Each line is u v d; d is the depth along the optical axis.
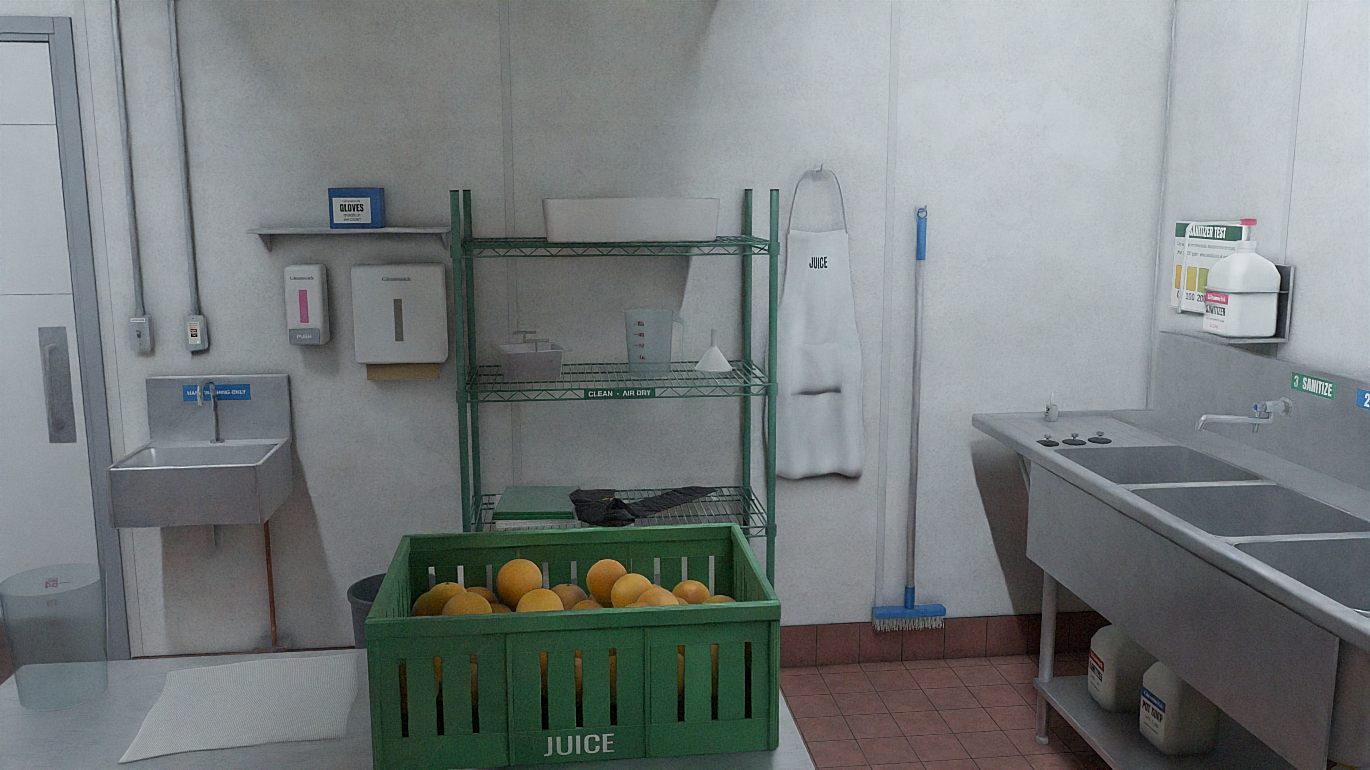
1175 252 3.619
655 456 3.677
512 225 3.495
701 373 3.648
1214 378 3.368
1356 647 1.988
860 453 3.726
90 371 3.415
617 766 1.534
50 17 3.235
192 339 3.405
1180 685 2.828
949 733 3.383
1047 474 3.101
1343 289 2.875
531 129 3.455
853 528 3.800
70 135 3.295
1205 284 3.455
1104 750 2.888
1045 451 3.129
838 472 3.726
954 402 3.764
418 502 3.613
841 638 3.853
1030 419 3.633
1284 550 2.369
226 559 3.573
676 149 3.516
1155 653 2.554
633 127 3.489
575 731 1.538
